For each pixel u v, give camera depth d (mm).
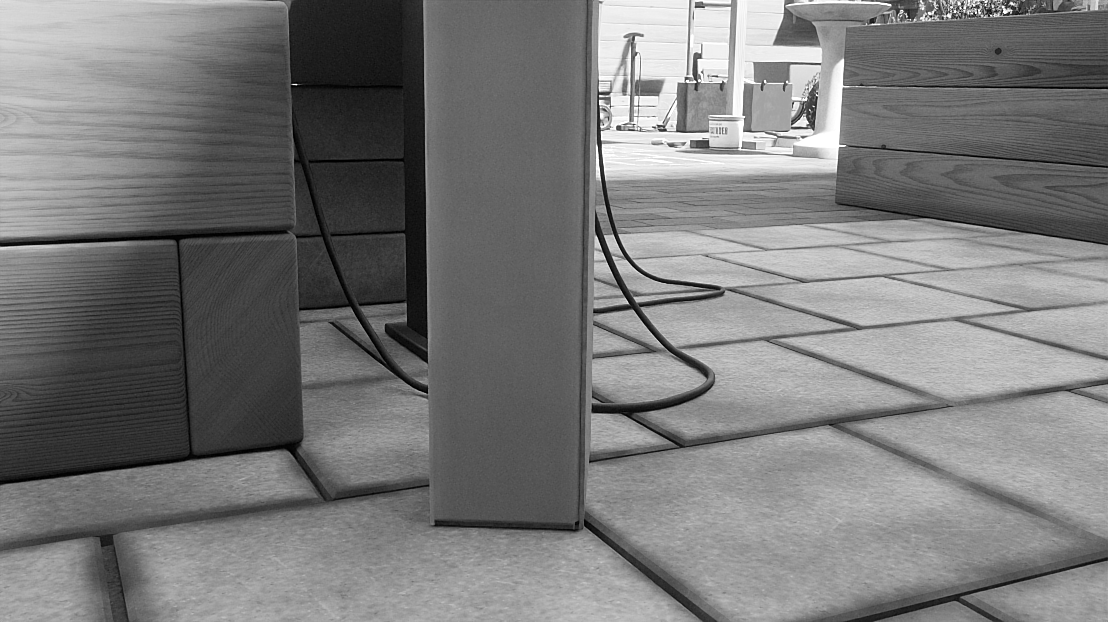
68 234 789
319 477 830
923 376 1140
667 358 1204
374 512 760
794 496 797
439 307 704
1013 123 2312
